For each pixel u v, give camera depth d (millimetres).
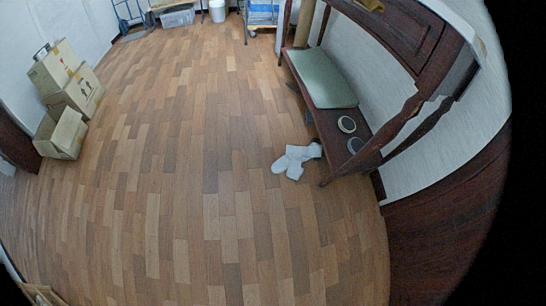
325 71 885
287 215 627
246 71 1174
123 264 461
